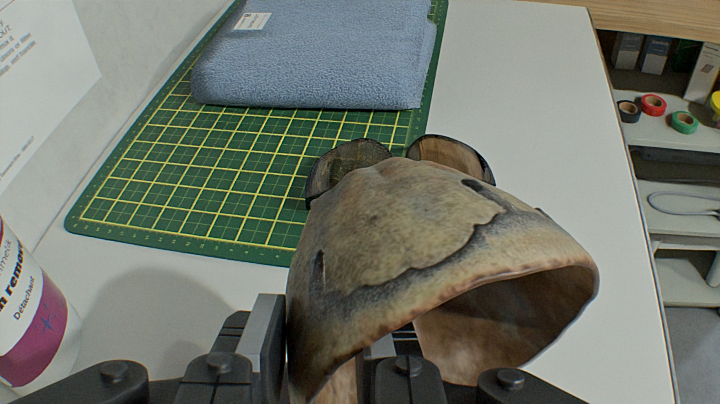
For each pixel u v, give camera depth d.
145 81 0.533
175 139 0.472
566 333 0.335
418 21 0.555
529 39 0.615
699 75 0.969
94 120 0.453
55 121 0.396
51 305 0.285
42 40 0.369
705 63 0.947
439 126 0.493
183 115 0.499
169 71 0.565
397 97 0.482
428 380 0.090
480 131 0.488
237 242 0.385
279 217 0.404
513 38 0.616
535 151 0.468
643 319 0.341
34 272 0.275
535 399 0.084
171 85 0.539
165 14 0.555
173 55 0.584
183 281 0.361
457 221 0.119
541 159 0.460
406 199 0.128
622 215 0.412
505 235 0.117
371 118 0.496
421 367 0.093
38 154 0.381
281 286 0.361
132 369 0.081
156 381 0.087
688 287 1.298
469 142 0.476
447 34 0.621
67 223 0.392
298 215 0.406
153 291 0.353
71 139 0.422
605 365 0.317
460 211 0.123
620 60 1.082
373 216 0.126
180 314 0.340
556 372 0.314
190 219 0.400
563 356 0.322
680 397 1.147
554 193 0.430
